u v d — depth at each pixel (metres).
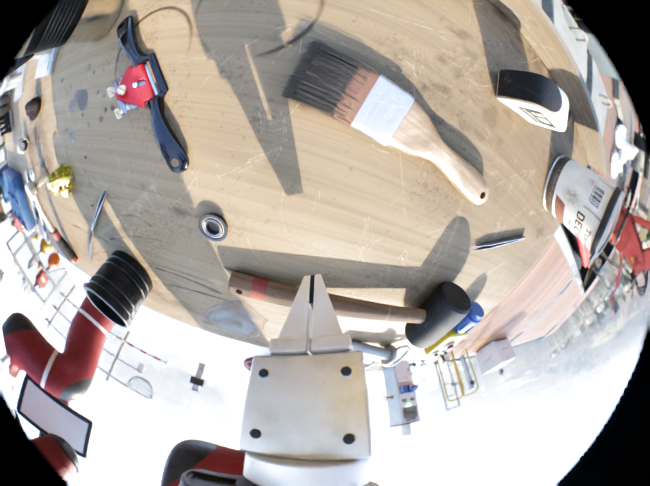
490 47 0.073
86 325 0.285
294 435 0.067
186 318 0.332
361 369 0.093
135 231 0.209
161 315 0.366
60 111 0.081
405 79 0.115
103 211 0.189
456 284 0.240
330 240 0.209
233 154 0.158
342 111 0.123
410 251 0.216
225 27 0.089
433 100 0.122
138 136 0.138
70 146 0.121
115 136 0.132
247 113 0.137
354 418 0.071
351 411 0.074
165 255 0.232
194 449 0.170
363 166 0.162
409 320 0.240
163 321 0.385
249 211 0.191
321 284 0.170
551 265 1.366
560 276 1.546
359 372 0.091
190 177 0.169
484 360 2.479
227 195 0.181
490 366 2.274
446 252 0.216
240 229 0.204
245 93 0.127
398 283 0.248
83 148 0.129
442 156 0.135
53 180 0.112
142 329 0.456
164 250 0.226
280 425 0.073
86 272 0.291
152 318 0.386
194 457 0.151
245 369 0.533
